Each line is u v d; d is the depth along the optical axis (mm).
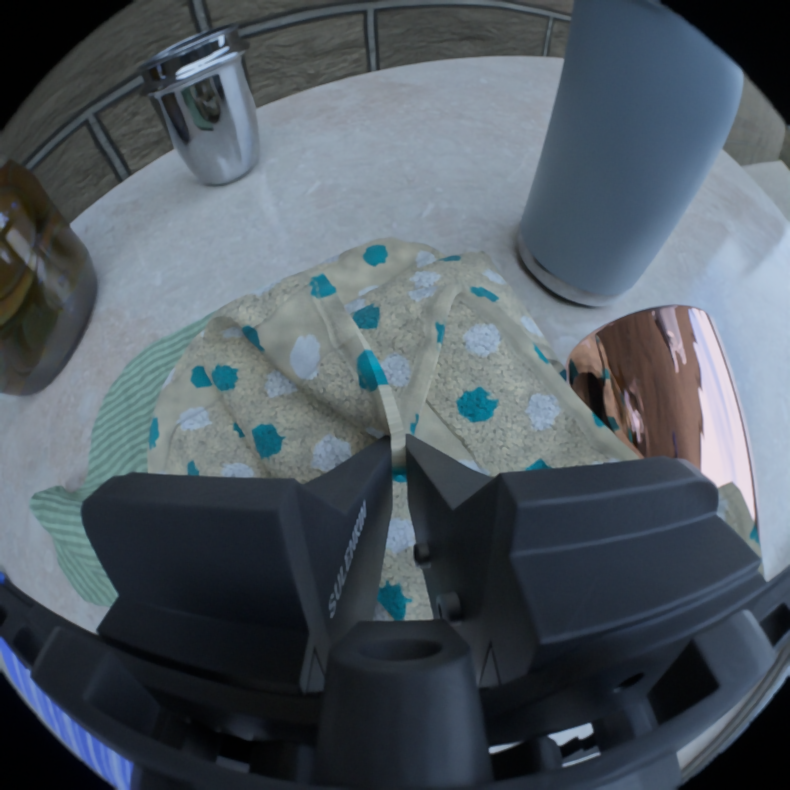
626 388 112
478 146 257
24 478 161
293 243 216
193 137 186
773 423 165
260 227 224
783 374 179
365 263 177
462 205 226
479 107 289
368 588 70
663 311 107
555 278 181
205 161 210
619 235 135
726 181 280
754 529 67
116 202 259
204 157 206
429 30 420
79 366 190
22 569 137
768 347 187
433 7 369
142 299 207
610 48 65
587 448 115
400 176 240
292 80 422
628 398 111
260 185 243
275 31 320
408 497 99
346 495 63
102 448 164
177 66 126
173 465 134
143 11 133
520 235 193
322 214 226
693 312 105
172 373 151
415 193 232
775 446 159
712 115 61
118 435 166
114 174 376
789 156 2607
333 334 108
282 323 113
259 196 237
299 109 295
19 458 166
